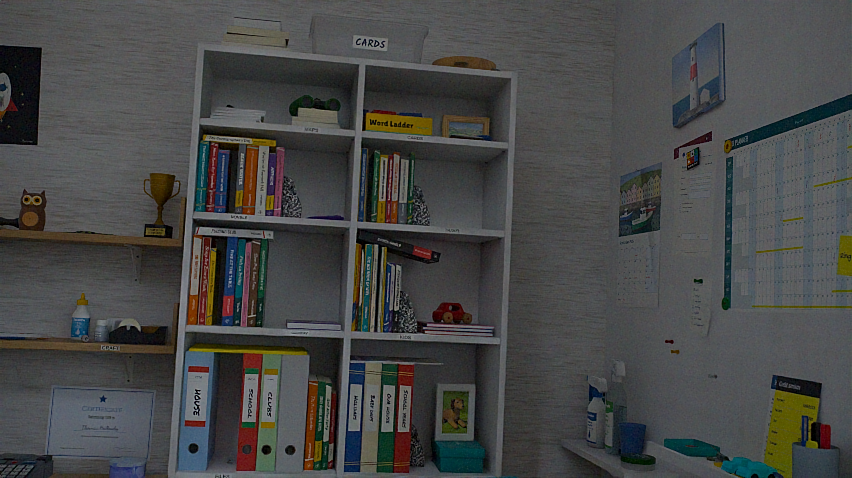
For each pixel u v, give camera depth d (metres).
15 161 2.454
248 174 2.292
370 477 2.251
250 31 2.294
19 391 2.415
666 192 2.338
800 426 1.651
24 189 2.321
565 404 2.682
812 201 1.680
